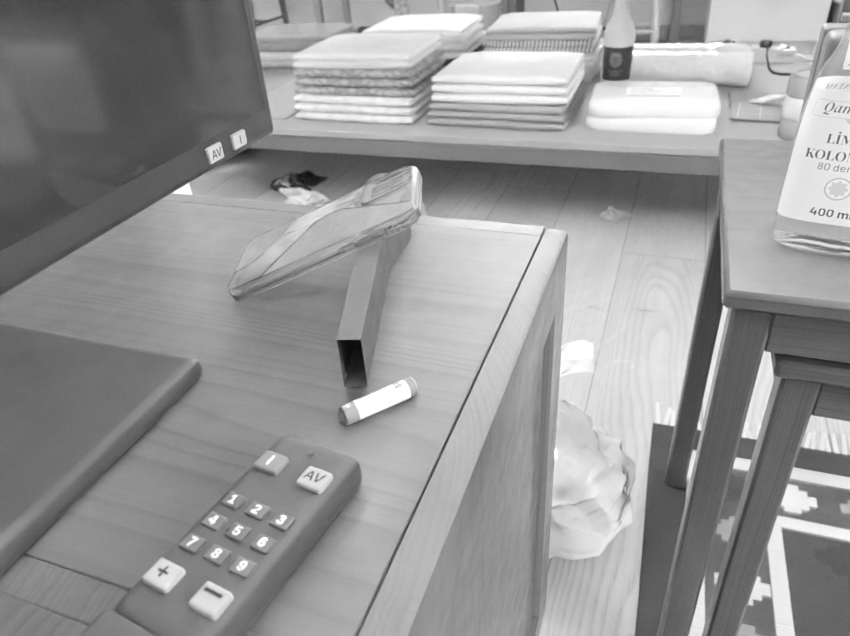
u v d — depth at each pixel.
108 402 0.349
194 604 0.236
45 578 0.275
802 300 0.457
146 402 0.347
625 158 1.533
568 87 1.595
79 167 0.358
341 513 0.293
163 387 0.357
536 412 0.533
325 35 2.371
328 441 0.333
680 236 1.681
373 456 0.322
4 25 0.308
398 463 0.316
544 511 0.627
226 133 0.473
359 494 0.302
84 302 0.470
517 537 0.527
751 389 0.515
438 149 1.683
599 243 1.678
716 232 0.765
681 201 1.859
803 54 3.125
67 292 0.485
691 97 1.570
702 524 0.604
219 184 2.222
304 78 1.812
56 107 0.340
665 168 1.514
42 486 0.300
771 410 0.538
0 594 0.269
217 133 0.462
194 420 0.353
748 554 0.624
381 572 0.266
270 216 0.578
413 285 0.459
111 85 0.371
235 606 0.239
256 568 0.251
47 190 0.341
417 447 0.325
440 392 0.359
